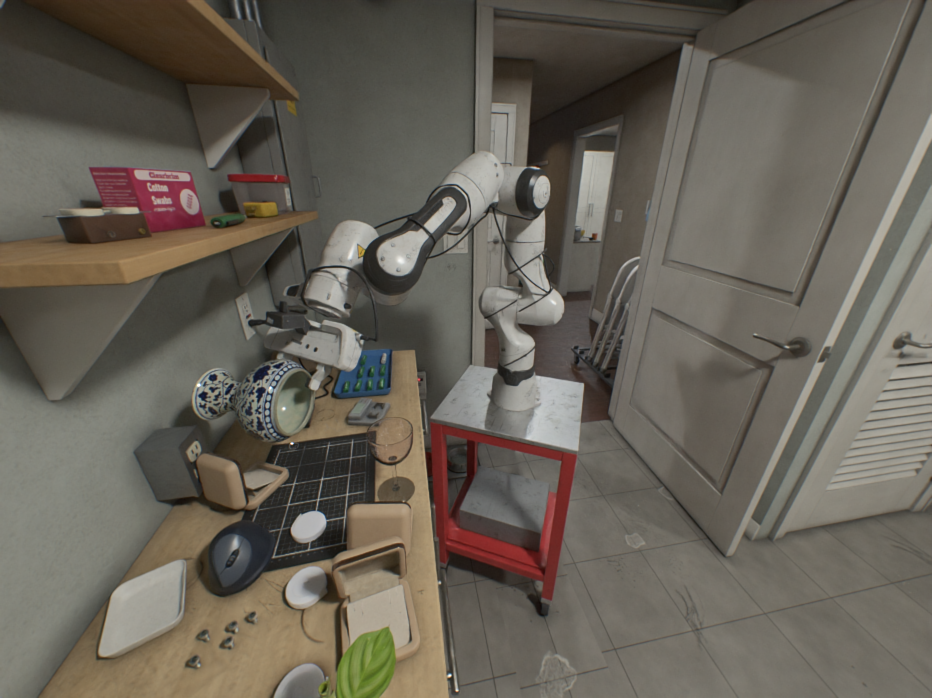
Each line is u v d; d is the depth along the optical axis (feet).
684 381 5.443
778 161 3.875
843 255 3.323
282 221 2.278
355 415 2.729
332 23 4.127
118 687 1.291
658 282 5.899
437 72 4.504
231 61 2.005
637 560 4.818
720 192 4.627
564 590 4.446
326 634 1.451
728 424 4.694
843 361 3.916
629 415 6.940
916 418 4.690
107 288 1.260
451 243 5.377
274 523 1.918
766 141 3.994
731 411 4.637
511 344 3.448
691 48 5.077
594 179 21.476
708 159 4.786
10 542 1.219
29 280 0.932
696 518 5.335
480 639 3.951
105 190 1.474
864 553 4.945
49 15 1.489
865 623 4.137
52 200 1.448
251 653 1.389
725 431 4.747
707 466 5.084
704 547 5.005
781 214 3.873
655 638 3.976
